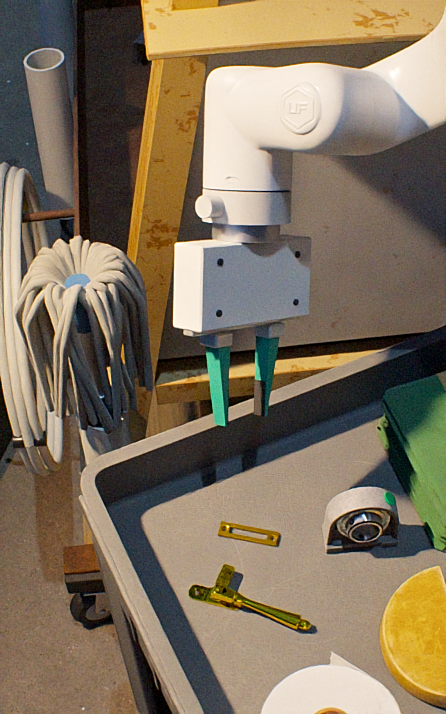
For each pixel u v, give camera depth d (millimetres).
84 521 1788
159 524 1071
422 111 915
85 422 1217
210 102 910
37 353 1143
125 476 1061
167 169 1142
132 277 1125
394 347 1123
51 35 1841
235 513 1077
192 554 1048
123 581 958
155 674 971
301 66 853
